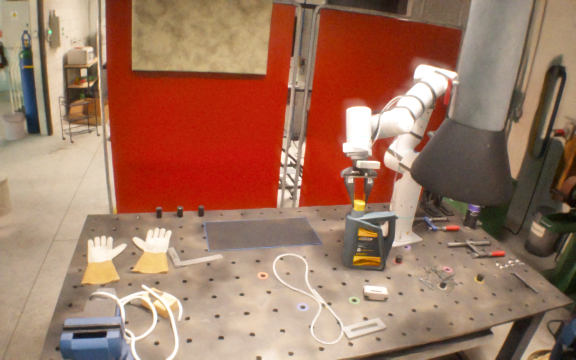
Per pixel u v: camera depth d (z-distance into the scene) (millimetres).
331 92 2825
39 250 2786
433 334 1254
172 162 2726
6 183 3160
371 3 5324
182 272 1459
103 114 2452
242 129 2764
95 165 4404
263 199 3039
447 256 1723
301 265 1579
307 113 6010
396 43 2795
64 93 6057
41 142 4952
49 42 5147
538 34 3533
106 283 1343
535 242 3352
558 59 3353
